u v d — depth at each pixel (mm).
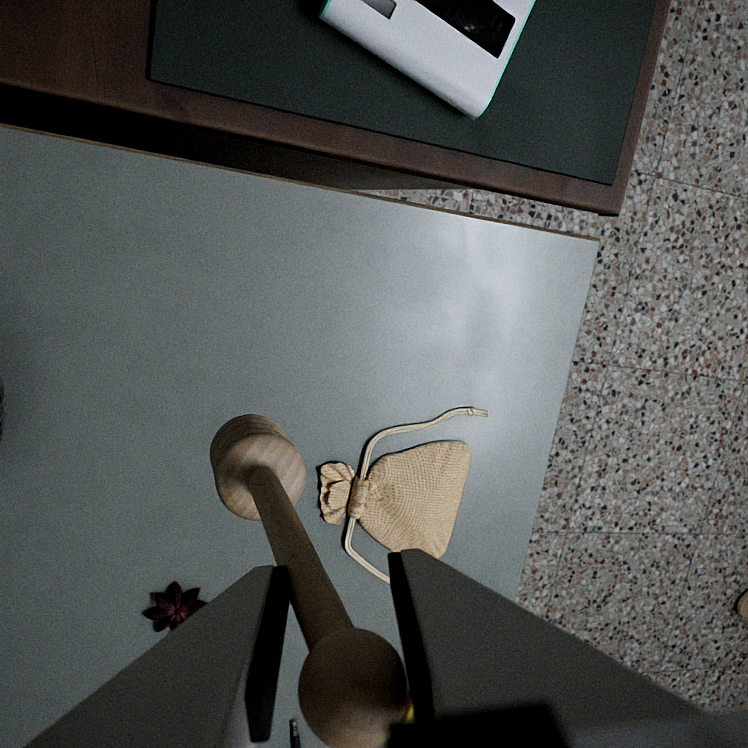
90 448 391
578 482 1505
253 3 353
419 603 79
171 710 61
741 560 1740
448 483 462
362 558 467
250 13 354
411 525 460
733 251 1470
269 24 358
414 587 84
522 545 509
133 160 358
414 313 432
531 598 1552
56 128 775
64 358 373
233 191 378
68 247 359
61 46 335
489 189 441
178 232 375
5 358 364
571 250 456
